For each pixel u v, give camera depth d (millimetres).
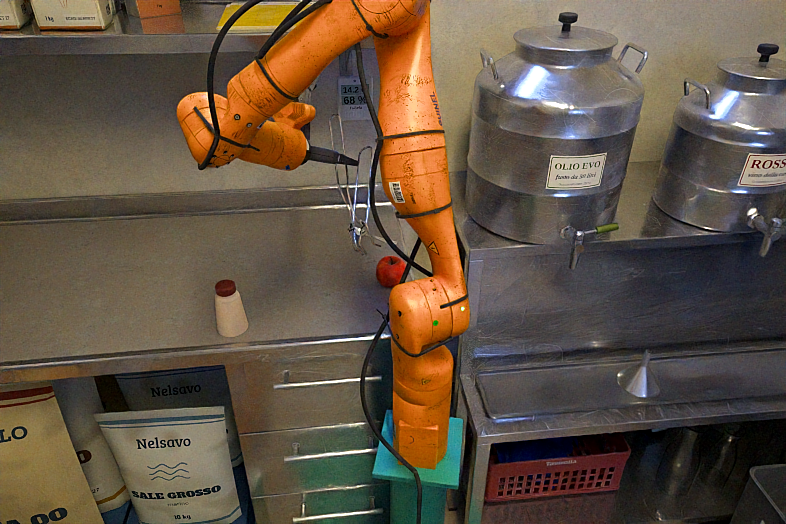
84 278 1371
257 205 1637
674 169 1409
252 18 1218
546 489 1741
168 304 1291
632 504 1718
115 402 1753
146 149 1547
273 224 1579
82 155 1536
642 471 1810
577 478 1699
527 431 1389
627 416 1429
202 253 1460
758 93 1274
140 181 1592
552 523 1666
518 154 1250
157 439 1492
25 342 1190
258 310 1274
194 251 1468
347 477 1466
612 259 1419
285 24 743
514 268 1399
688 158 1365
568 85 1187
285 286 1347
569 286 1449
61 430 1362
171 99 1485
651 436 1920
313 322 1241
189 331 1217
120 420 1477
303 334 1209
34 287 1342
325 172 1640
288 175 1632
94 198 1573
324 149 1011
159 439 1492
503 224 1352
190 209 1620
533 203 1291
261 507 1488
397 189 785
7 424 1299
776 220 1288
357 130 1585
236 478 1813
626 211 1478
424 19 784
